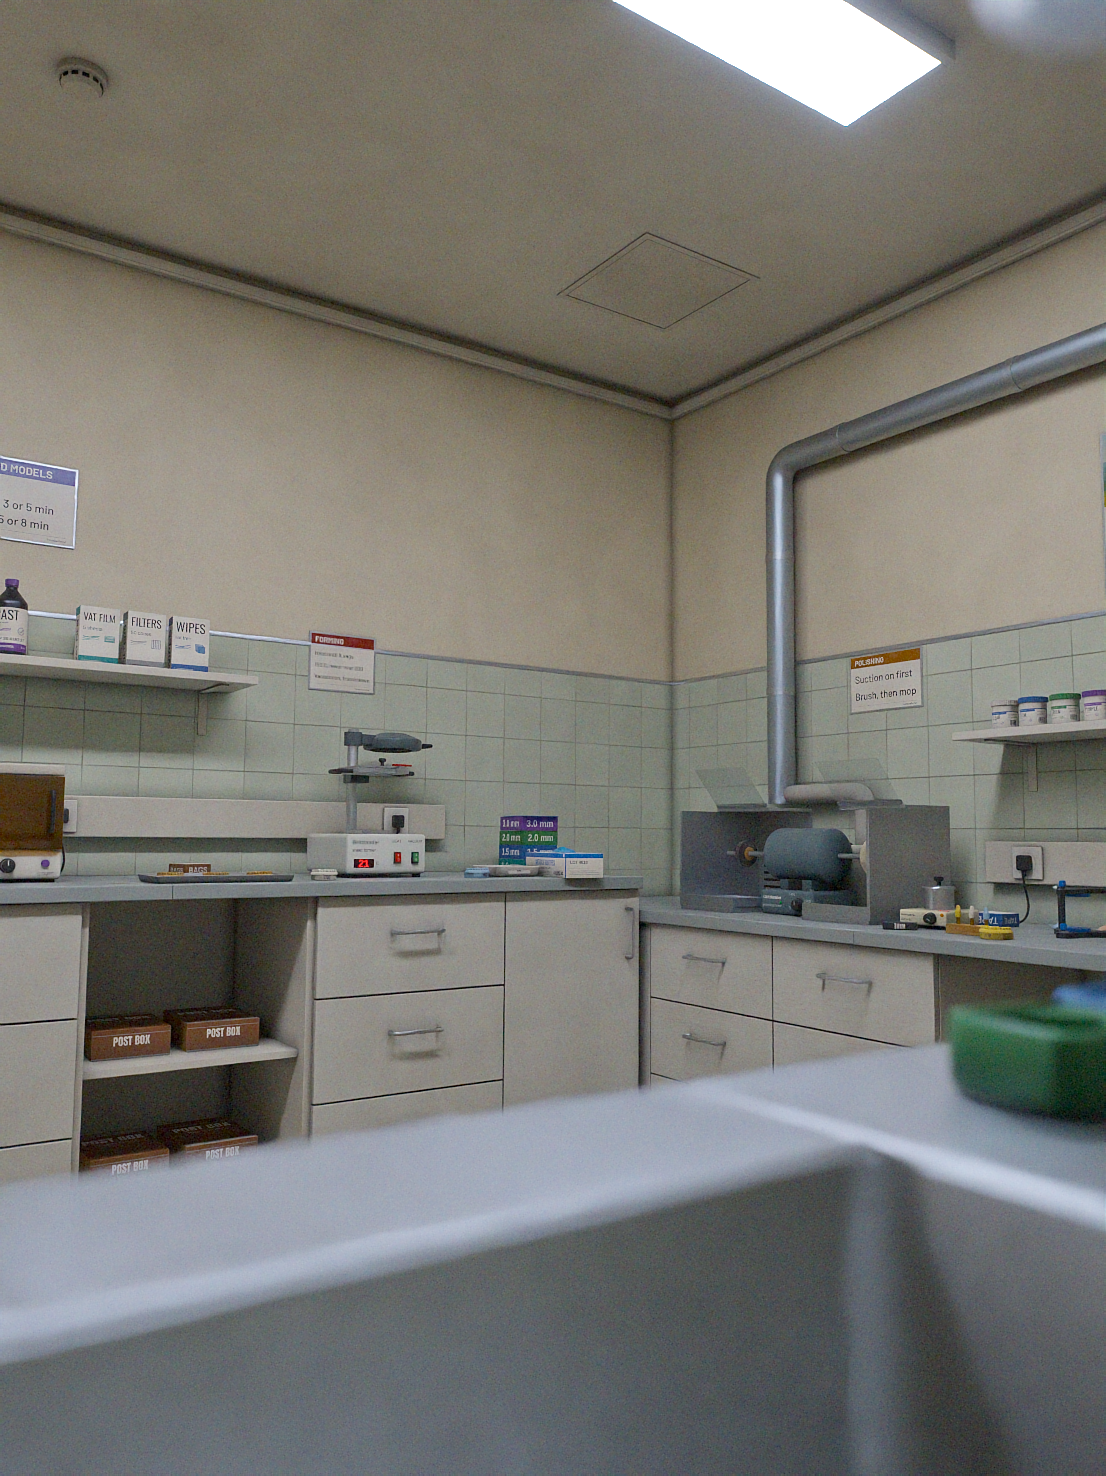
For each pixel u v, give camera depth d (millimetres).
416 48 2375
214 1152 2731
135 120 2624
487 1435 328
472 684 3719
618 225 3056
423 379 3691
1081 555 2890
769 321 3617
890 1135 446
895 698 3349
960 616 3182
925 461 3312
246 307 3358
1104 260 2882
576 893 3200
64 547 3017
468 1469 324
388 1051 2837
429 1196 366
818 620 3627
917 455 3337
